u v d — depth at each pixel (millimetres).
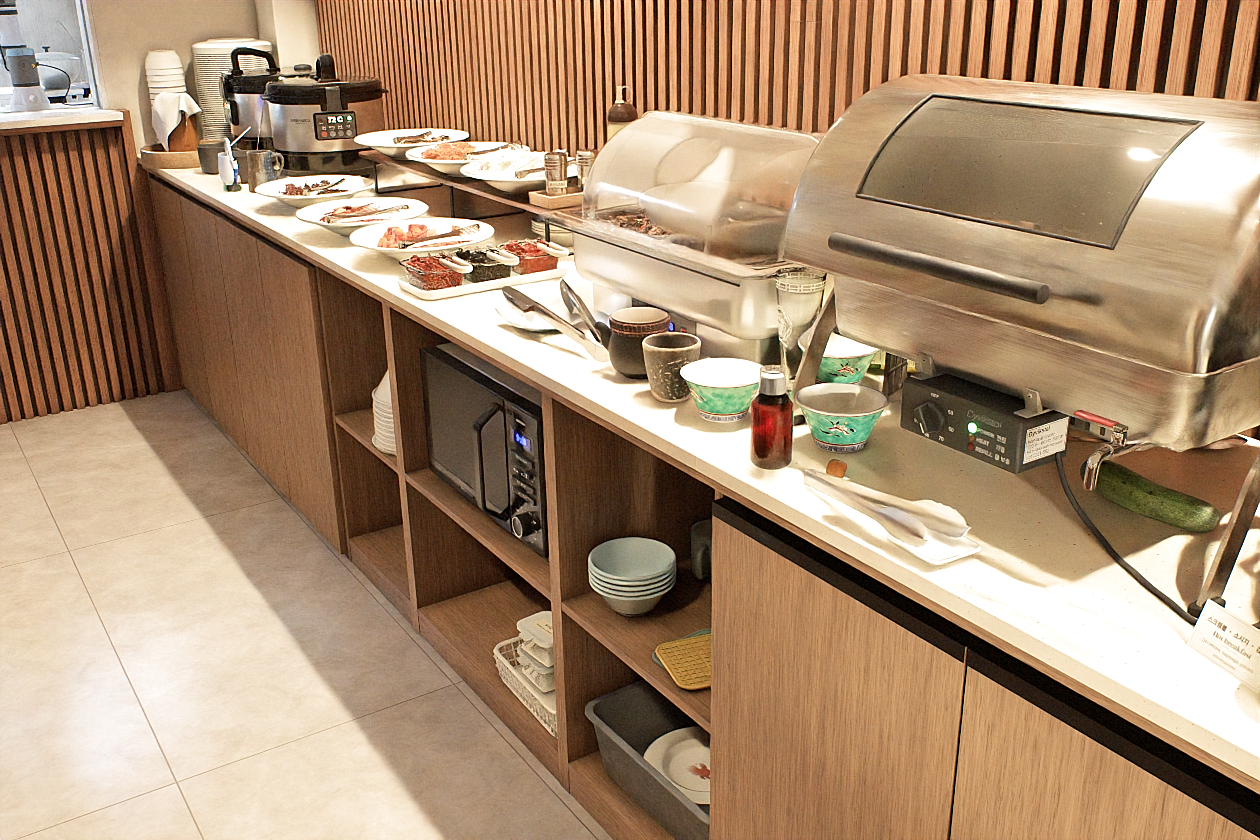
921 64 1948
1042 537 1335
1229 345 1087
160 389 4497
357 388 3042
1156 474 1490
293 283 3022
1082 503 1416
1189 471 1497
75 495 3630
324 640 2822
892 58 1992
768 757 1627
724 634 1655
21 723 2532
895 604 1343
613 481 2113
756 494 1477
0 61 4234
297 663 2731
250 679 2673
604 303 2192
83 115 4013
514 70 3095
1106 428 1326
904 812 1404
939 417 1385
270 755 2414
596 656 2214
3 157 3972
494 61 3175
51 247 4133
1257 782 985
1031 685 1191
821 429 1558
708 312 1852
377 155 3392
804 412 1568
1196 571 1256
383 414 2753
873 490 1405
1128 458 1539
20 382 4206
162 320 4409
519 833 2184
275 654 2769
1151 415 1187
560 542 2088
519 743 2436
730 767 1717
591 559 2067
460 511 2485
